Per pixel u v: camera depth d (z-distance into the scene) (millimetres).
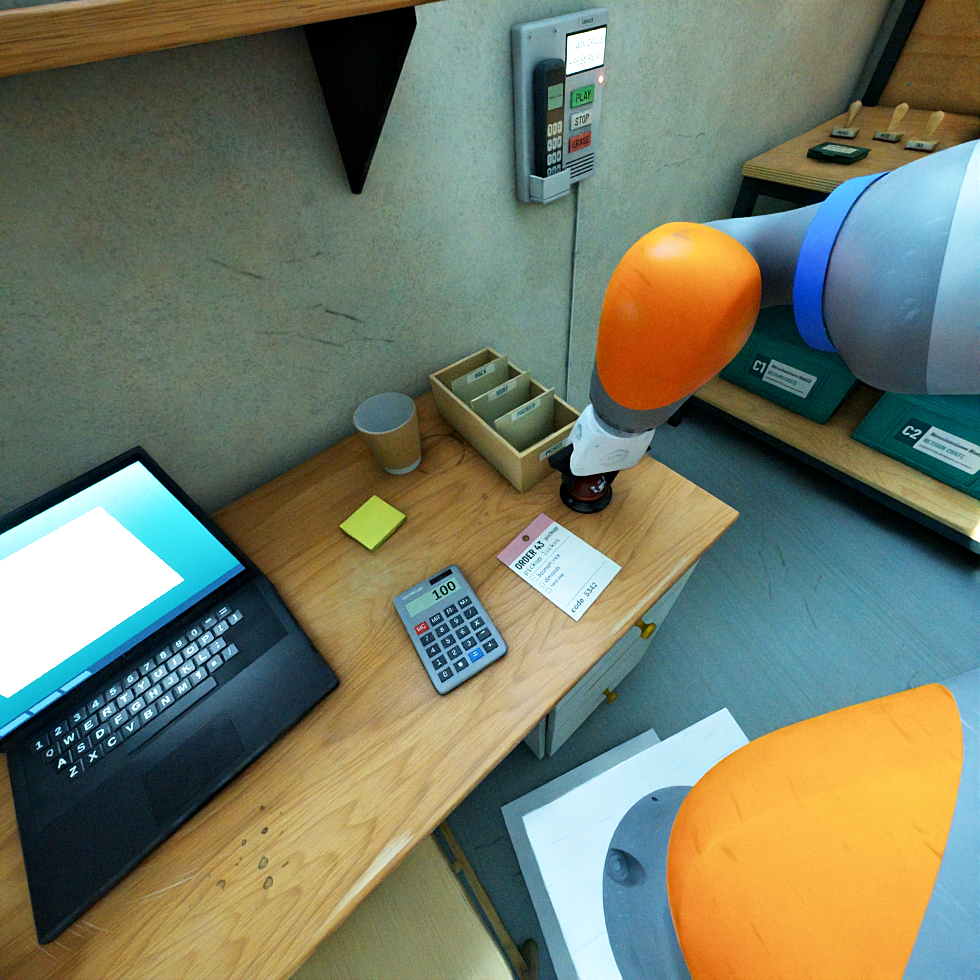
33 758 493
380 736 495
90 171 437
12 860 449
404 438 674
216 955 394
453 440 785
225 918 409
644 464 715
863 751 204
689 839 241
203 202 506
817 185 1014
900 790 184
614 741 1117
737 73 968
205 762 477
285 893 417
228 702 515
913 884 169
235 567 599
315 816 453
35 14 226
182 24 260
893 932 167
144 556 526
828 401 1417
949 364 234
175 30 259
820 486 1559
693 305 307
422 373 868
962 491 1262
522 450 743
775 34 977
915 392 268
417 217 681
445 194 690
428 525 672
